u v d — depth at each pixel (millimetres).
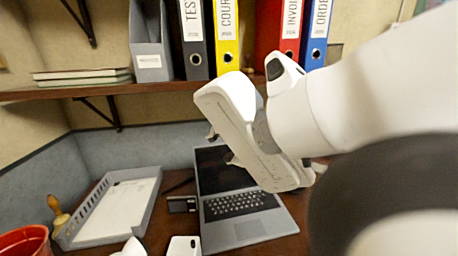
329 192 75
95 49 706
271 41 601
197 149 708
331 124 142
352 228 58
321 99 144
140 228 572
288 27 530
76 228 618
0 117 529
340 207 66
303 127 156
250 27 768
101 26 681
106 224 631
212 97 225
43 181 645
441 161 51
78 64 715
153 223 643
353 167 71
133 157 903
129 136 859
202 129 908
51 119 704
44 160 657
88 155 861
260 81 580
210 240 558
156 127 864
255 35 761
